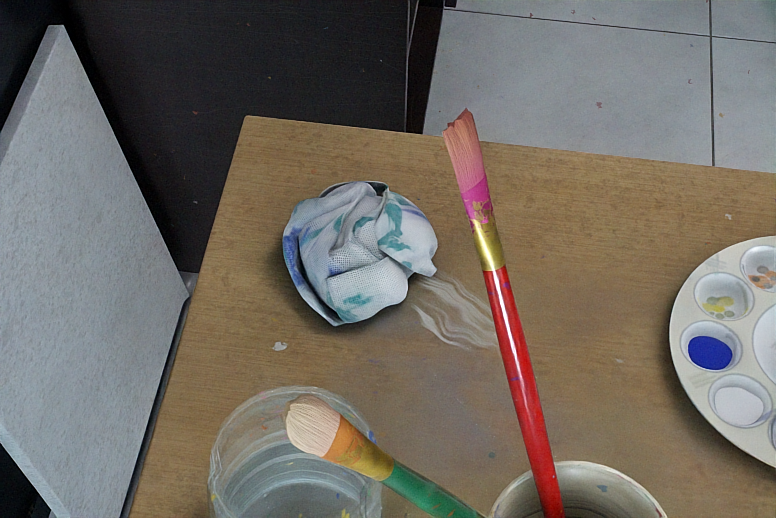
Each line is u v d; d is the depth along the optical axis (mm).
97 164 1452
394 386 736
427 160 844
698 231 809
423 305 772
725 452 712
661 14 2131
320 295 759
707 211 820
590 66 2053
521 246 800
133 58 1473
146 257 1590
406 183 831
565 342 756
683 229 810
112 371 1495
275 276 784
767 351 745
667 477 702
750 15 2132
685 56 2070
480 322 764
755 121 1982
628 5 2144
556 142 1950
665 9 2139
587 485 591
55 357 1356
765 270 786
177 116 1540
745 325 748
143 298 1582
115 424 1505
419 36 1948
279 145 851
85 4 1417
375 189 802
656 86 2027
